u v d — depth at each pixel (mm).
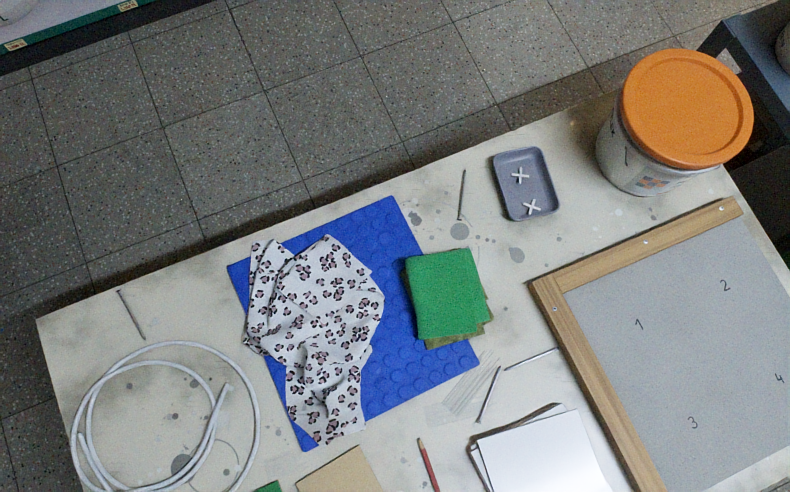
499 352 851
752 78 888
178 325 852
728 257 888
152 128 1767
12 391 1545
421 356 842
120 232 1674
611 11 1924
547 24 1904
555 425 798
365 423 819
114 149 1745
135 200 1702
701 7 1939
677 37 1902
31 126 1761
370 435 815
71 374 830
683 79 816
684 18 1924
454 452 812
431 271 847
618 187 923
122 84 1807
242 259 882
